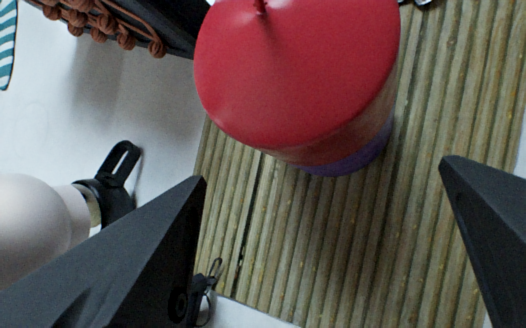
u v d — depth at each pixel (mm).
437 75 154
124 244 65
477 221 64
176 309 67
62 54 292
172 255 69
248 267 184
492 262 59
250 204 188
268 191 185
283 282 174
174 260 69
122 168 216
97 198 198
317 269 167
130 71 250
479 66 146
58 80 290
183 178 215
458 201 72
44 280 58
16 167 303
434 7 158
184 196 80
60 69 291
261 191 186
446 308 141
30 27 323
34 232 150
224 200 196
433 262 145
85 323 51
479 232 64
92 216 191
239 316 186
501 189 61
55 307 52
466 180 66
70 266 61
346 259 162
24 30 327
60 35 298
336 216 166
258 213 186
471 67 148
